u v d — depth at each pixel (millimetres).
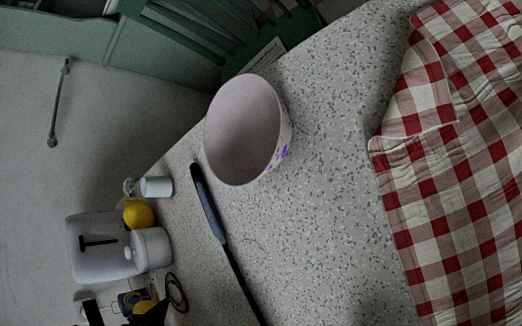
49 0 443
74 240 323
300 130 201
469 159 108
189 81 1093
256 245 232
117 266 374
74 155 594
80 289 473
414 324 124
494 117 94
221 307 271
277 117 207
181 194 335
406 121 129
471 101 107
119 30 620
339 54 175
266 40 613
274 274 215
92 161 648
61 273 442
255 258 232
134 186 294
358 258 162
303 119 199
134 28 653
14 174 391
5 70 371
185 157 329
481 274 95
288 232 206
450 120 117
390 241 146
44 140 505
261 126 220
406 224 138
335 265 174
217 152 217
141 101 891
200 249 300
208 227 287
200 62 981
